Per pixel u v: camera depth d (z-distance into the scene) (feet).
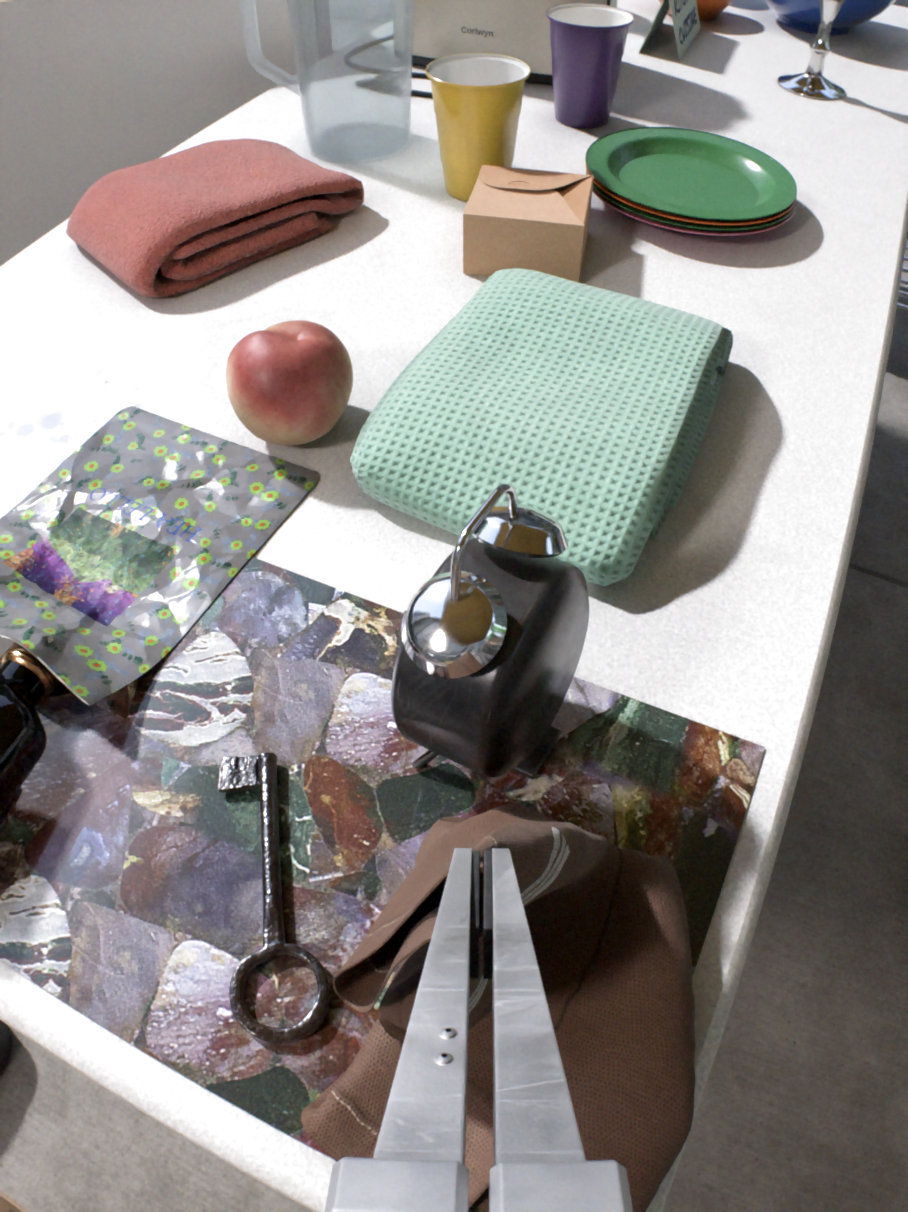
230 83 3.545
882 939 3.576
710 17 3.893
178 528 1.737
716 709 1.484
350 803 1.377
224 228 2.283
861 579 4.837
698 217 2.335
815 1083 3.218
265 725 1.464
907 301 6.679
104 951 1.221
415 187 2.662
